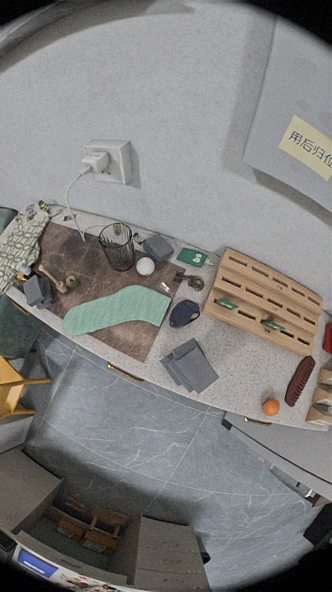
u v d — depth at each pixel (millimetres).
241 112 141
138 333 372
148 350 359
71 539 393
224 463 849
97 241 459
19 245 458
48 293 376
